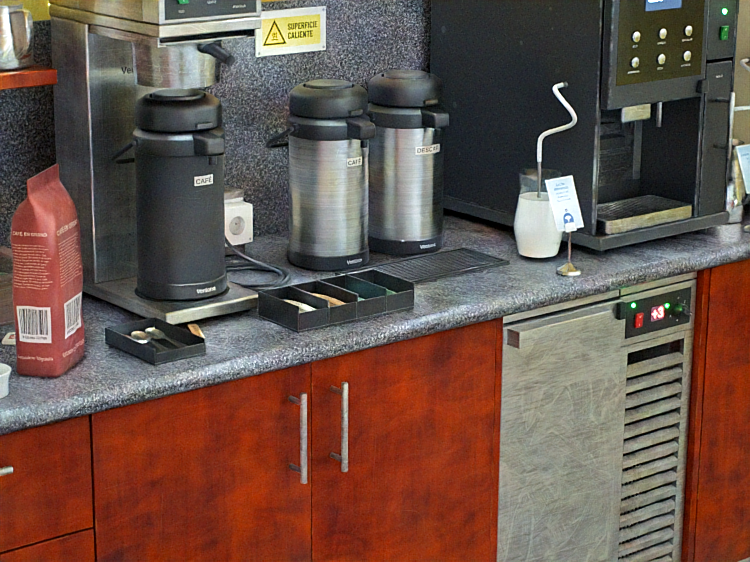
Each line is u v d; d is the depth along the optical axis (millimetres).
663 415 3935
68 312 2985
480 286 3536
